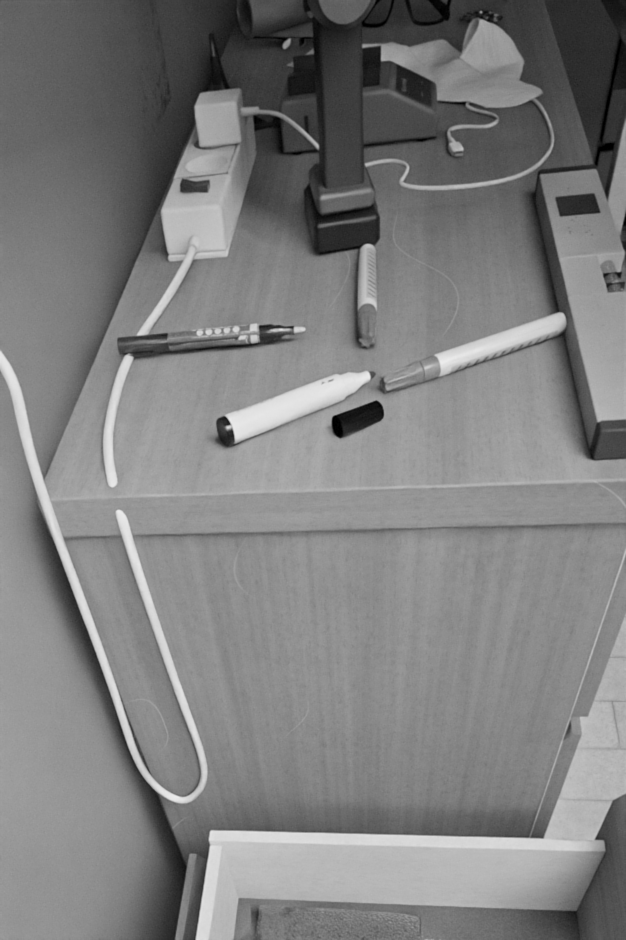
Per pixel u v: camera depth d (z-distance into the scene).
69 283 0.678
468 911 0.826
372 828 0.876
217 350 0.640
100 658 0.675
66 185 0.666
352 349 0.615
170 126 0.960
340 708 0.711
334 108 0.639
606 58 1.861
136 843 0.909
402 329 0.623
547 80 0.884
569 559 0.549
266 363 0.619
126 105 0.805
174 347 0.633
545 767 0.748
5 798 0.590
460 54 0.960
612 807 0.693
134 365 0.643
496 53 0.917
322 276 0.689
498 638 0.618
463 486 0.507
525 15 1.021
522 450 0.519
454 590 0.584
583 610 0.585
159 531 0.566
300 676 0.682
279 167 0.838
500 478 0.505
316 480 0.528
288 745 0.767
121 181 0.797
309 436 0.557
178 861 1.100
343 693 0.694
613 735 1.289
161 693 0.724
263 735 0.758
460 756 0.749
